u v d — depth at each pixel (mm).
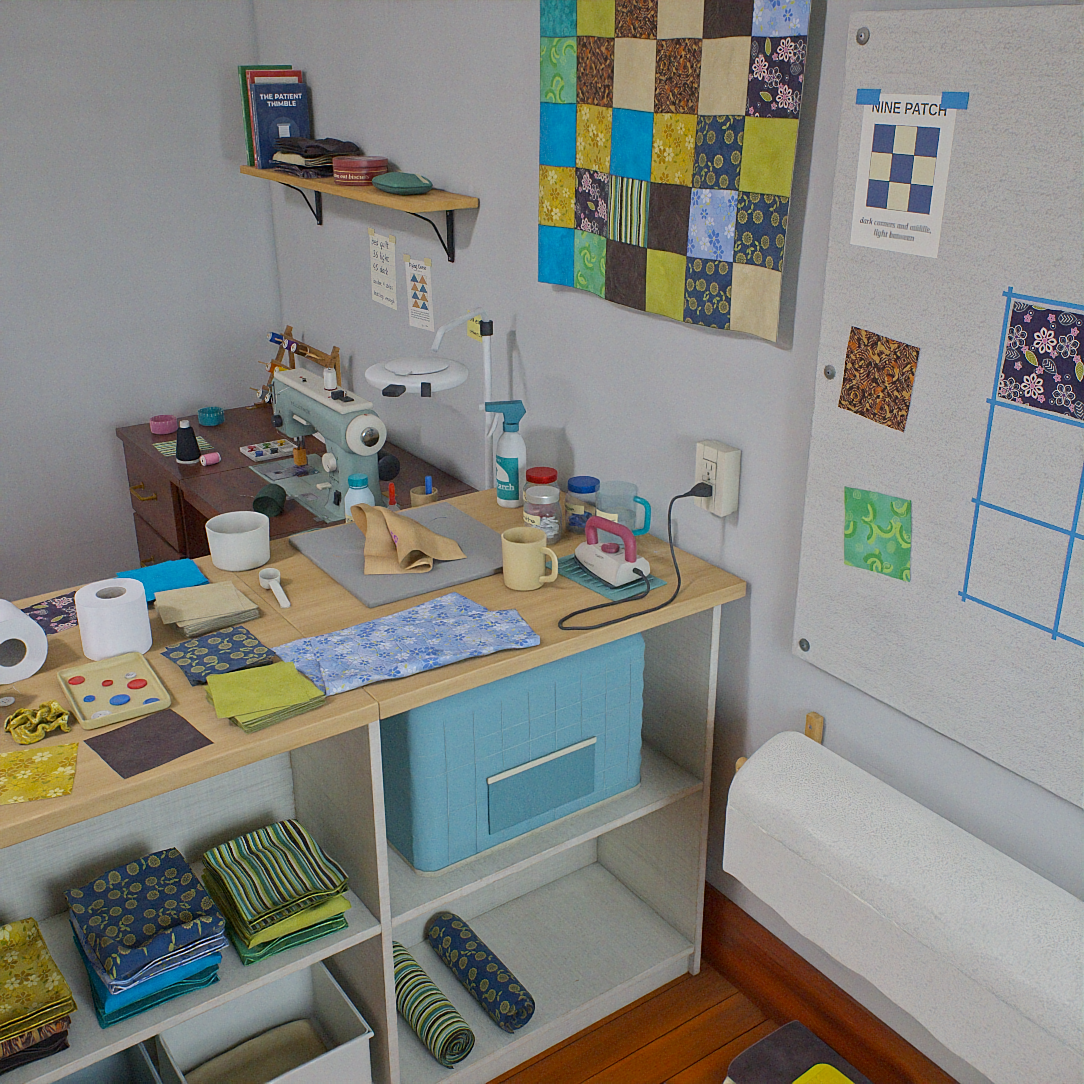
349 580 2066
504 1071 2185
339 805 1916
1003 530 1612
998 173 1504
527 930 2415
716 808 2332
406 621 1946
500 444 2374
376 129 2843
